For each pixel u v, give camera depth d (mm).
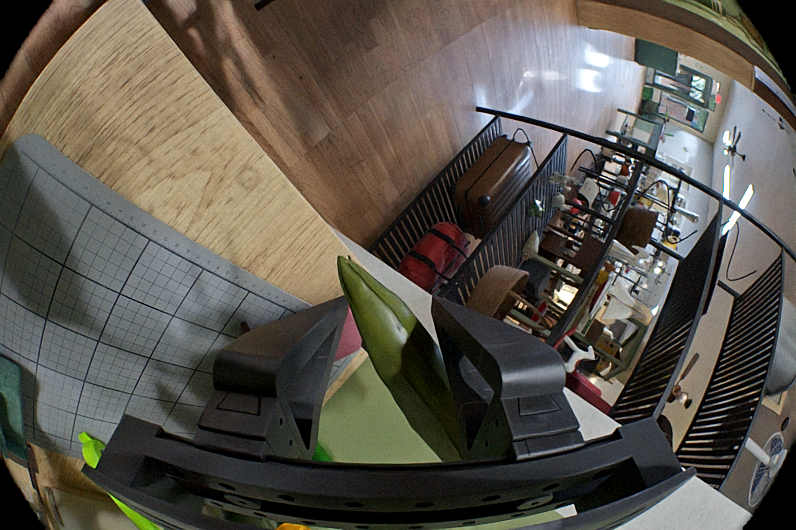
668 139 5763
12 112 177
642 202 3004
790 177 931
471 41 1087
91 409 160
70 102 84
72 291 129
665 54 2994
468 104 1293
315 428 99
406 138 1148
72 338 136
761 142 1743
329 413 439
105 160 120
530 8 1206
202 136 161
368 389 439
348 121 932
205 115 155
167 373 214
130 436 50
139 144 133
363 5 716
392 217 1330
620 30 1399
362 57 829
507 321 2774
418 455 363
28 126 64
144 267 168
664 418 906
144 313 180
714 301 2730
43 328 113
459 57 1096
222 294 227
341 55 780
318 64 751
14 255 82
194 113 149
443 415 124
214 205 191
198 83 141
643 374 815
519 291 1149
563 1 1369
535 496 55
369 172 1110
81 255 128
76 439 148
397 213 1340
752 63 518
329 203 1055
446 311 118
